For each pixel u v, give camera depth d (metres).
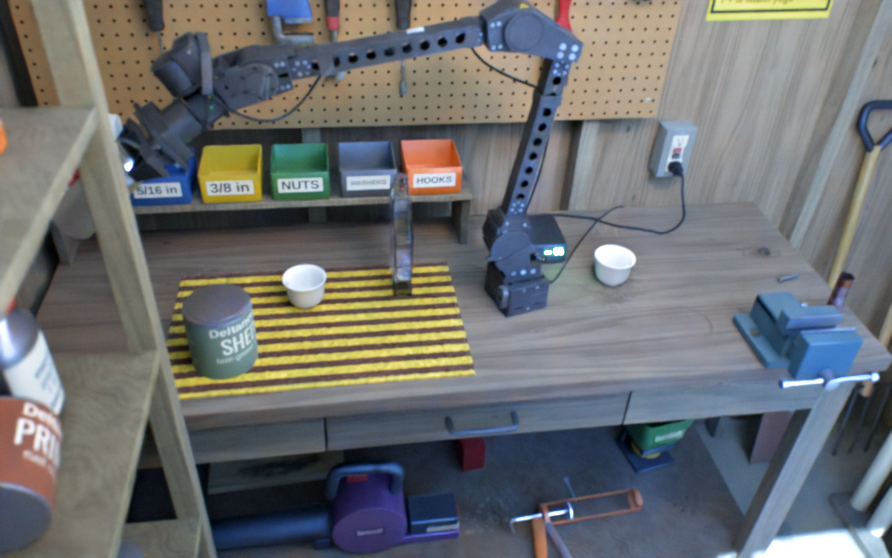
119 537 0.799
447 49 1.104
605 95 1.536
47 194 0.655
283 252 1.543
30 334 0.830
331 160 1.626
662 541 1.802
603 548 1.781
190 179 1.434
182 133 1.067
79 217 1.070
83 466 0.857
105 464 0.860
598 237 1.634
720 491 1.927
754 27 1.586
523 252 1.335
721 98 1.678
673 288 1.497
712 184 1.819
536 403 1.336
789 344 1.300
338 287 1.449
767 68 1.649
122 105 1.401
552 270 1.529
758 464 2.263
